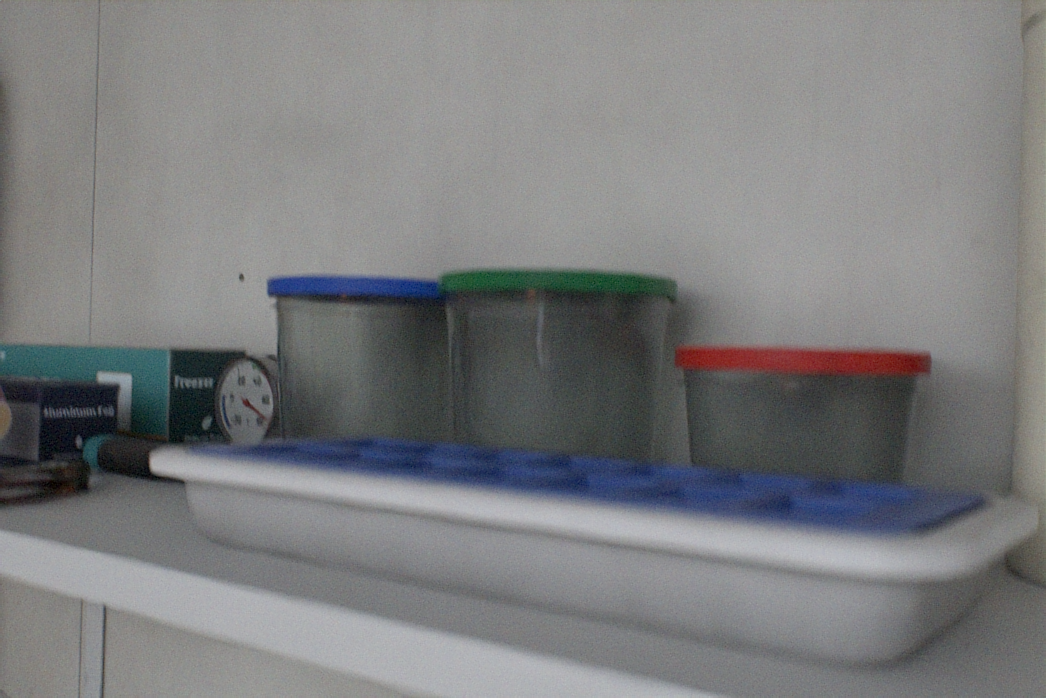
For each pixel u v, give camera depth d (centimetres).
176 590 34.4
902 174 50.2
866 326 51.1
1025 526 29.0
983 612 32.0
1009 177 47.4
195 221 82.2
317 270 74.0
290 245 75.7
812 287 52.7
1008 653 27.4
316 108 74.3
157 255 85.1
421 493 30.9
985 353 47.9
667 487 31.8
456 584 32.2
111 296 88.8
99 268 89.9
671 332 57.4
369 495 32.1
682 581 27.2
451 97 67.0
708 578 26.7
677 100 57.4
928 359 43.0
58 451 60.0
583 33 61.1
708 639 27.5
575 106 61.4
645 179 58.5
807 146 53.0
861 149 51.4
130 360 70.2
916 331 49.7
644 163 58.6
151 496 51.8
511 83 64.2
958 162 48.7
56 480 48.9
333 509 34.7
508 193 64.1
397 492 31.4
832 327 52.1
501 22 64.7
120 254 88.1
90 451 59.9
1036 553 36.5
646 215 58.4
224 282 80.0
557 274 47.5
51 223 94.5
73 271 92.3
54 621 93.0
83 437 61.2
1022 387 38.0
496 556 30.8
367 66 71.4
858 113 51.5
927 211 49.5
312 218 74.4
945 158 49.1
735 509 27.2
